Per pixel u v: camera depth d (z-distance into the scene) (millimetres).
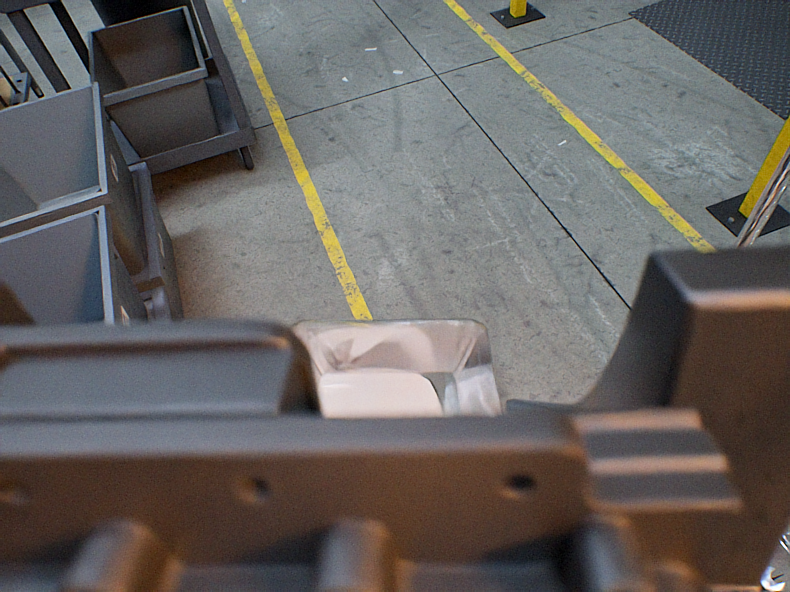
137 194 1742
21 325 70
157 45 2242
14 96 2543
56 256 1271
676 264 58
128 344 53
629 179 2004
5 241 1205
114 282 1120
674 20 2623
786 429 61
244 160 2172
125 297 1244
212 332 53
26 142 1622
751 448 63
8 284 1274
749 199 1789
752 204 1784
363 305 1772
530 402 135
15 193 1645
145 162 2004
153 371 51
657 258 59
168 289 1658
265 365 50
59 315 1378
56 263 1282
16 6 1530
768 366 57
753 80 2281
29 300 1321
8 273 1256
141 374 51
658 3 2731
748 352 56
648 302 62
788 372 57
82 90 1584
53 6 2020
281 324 54
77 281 1333
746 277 55
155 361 52
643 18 2673
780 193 803
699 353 56
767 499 68
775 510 69
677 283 55
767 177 1695
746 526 71
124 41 2192
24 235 1211
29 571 50
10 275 1261
